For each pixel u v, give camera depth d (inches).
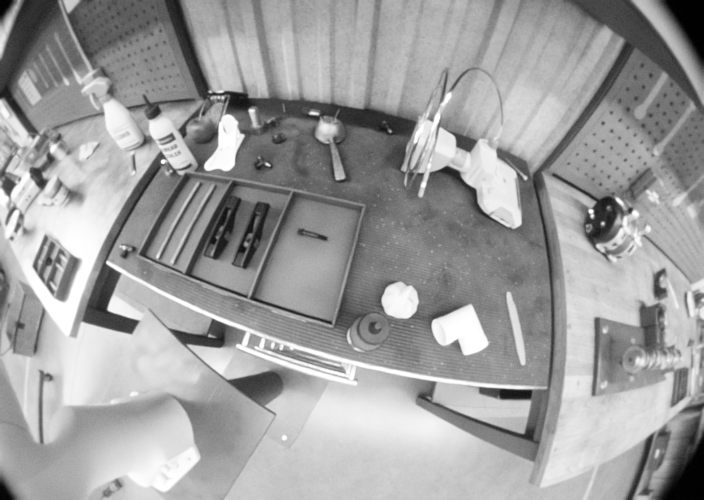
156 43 14.50
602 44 6.08
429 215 15.92
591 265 14.49
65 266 12.52
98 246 14.46
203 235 14.24
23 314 30.71
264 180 16.96
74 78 16.12
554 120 14.83
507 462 32.32
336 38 15.64
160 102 23.52
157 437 8.81
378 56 16.42
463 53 13.74
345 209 15.76
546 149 17.35
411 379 42.25
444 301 13.43
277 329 12.65
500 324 12.76
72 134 24.05
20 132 31.15
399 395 40.96
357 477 33.67
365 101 20.46
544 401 12.70
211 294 13.34
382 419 38.97
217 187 16.53
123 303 46.18
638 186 11.62
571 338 12.00
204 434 11.80
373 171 17.44
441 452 35.35
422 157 9.25
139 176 17.59
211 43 16.82
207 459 10.99
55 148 18.64
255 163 16.98
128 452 6.22
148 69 17.54
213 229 13.82
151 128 12.52
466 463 33.65
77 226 15.33
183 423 11.47
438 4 10.79
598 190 16.26
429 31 13.09
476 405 32.91
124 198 16.54
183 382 13.23
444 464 34.07
